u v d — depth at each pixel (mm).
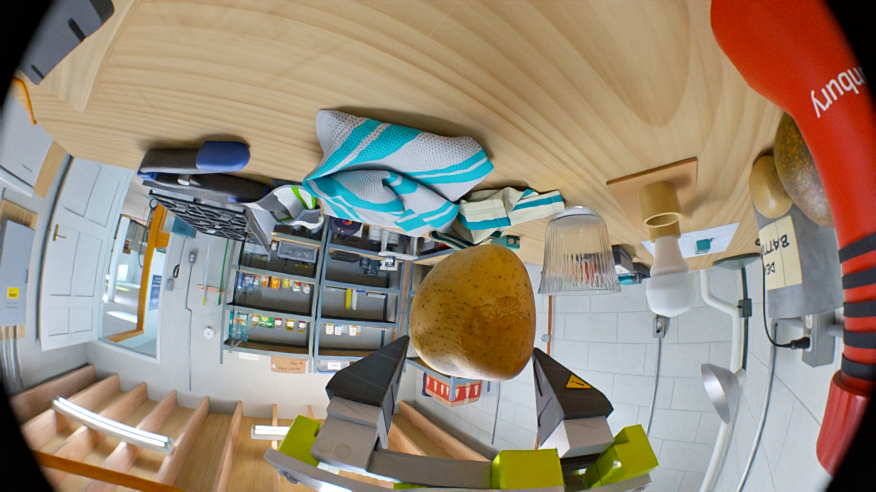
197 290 1822
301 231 2618
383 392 91
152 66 56
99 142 86
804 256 62
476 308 116
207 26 53
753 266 455
